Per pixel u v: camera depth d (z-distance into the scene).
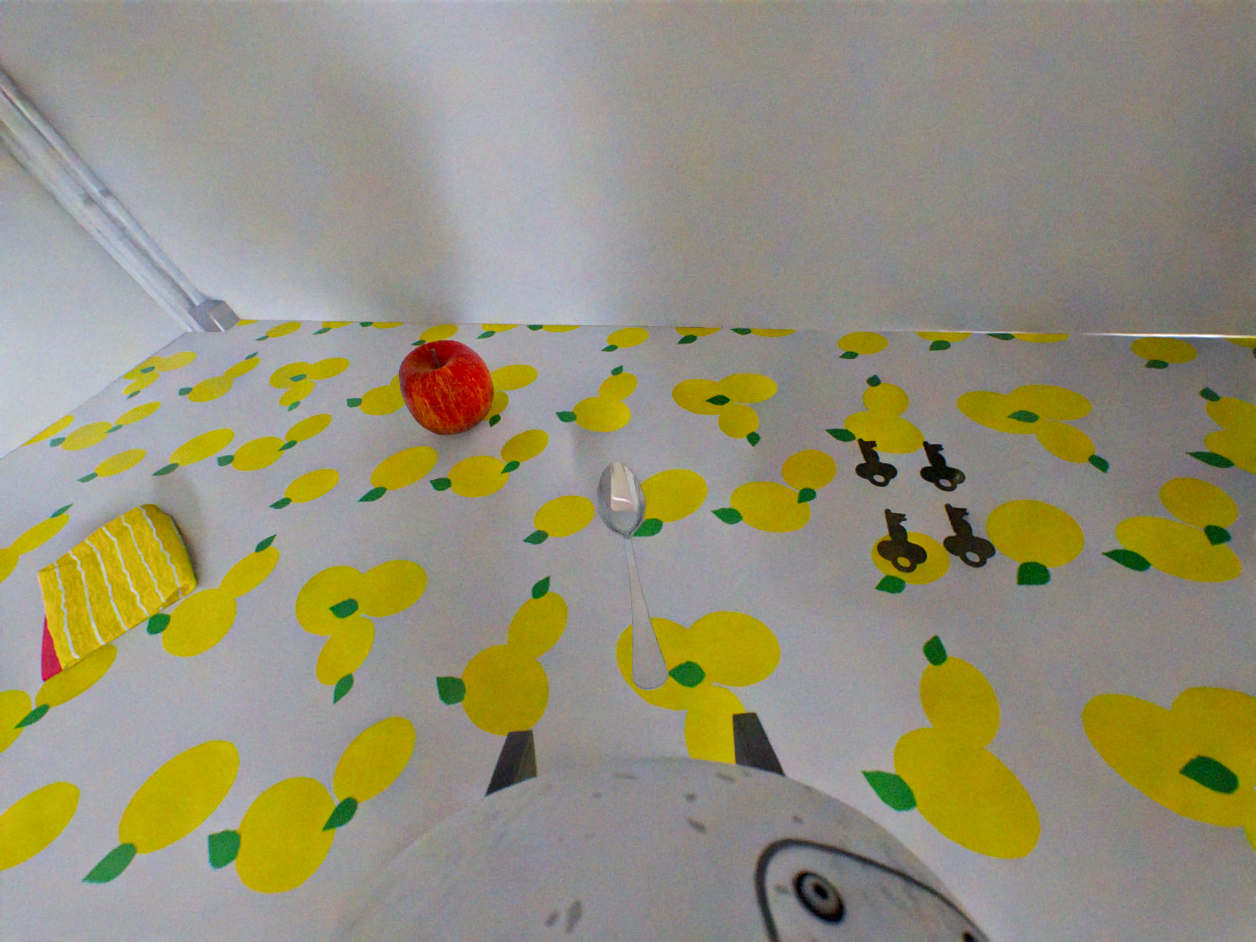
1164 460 0.267
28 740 0.235
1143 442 0.277
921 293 0.351
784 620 0.230
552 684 0.223
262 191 0.404
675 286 0.390
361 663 0.241
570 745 0.205
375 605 0.263
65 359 0.439
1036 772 0.180
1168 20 0.226
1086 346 0.339
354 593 0.270
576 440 0.336
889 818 0.176
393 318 0.487
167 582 0.279
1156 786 0.173
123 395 0.454
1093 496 0.256
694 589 0.247
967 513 0.257
